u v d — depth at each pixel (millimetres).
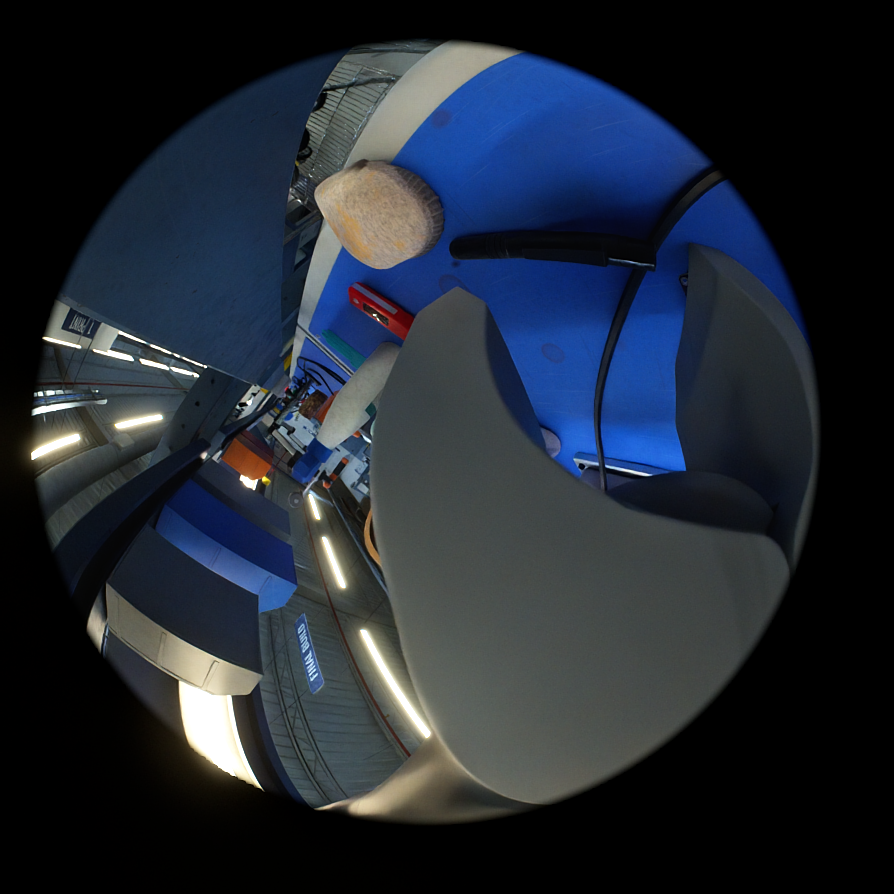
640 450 203
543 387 236
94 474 1310
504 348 58
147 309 55
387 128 86
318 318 446
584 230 95
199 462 405
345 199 114
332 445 343
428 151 95
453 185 113
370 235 135
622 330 130
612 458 248
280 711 1726
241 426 819
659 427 165
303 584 4305
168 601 104
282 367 732
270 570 265
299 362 1037
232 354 210
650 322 110
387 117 77
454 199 122
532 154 72
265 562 272
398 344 350
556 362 197
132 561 97
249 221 76
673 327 100
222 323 139
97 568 59
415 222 127
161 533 189
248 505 375
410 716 2129
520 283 155
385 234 134
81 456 1095
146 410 5553
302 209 1125
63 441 878
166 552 144
